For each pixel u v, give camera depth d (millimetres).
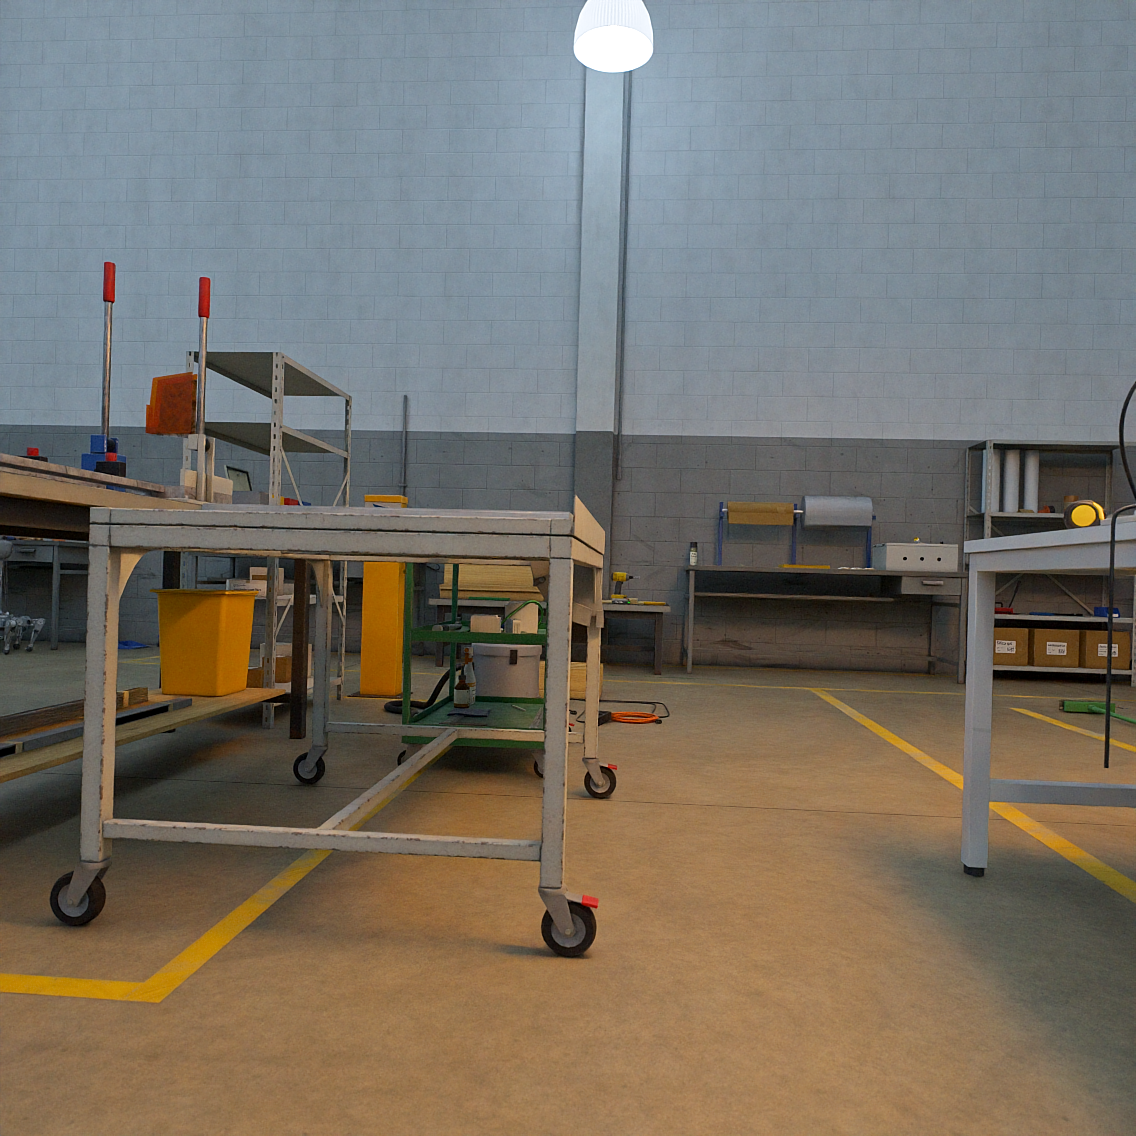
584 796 2768
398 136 7480
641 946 1646
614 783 2738
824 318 7199
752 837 2374
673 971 1545
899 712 4839
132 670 5748
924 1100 1177
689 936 1699
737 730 4093
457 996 1430
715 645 7258
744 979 1522
